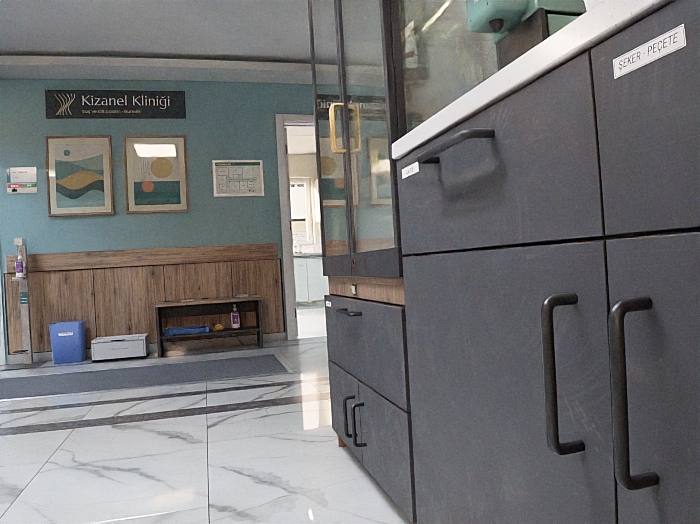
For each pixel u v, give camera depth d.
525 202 0.593
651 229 0.424
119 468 1.822
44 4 3.468
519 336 0.619
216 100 4.853
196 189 4.784
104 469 1.817
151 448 2.028
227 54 4.570
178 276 4.716
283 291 4.973
